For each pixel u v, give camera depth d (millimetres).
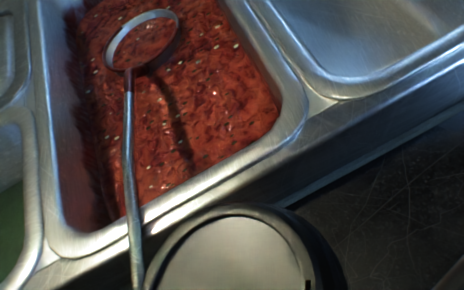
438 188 220
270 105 298
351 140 228
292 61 251
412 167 231
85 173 311
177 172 300
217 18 369
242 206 132
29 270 246
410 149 236
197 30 371
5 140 345
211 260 130
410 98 219
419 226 214
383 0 448
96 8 452
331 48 442
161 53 356
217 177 229
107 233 238
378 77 223
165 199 235
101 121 358
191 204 230
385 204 226
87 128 352
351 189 238
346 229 227
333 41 446
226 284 124
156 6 413
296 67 248
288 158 222
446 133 233
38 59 358
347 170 242
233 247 129
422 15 415
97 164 333
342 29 449
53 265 245
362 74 411
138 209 235
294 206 245
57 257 246
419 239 211
